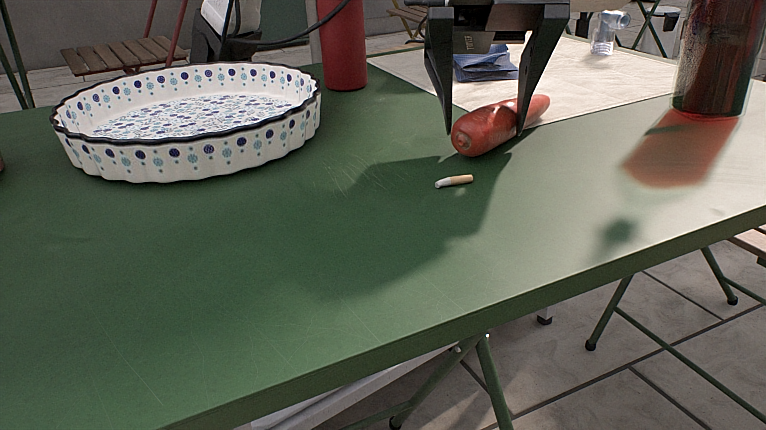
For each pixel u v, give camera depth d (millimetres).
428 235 435
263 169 552
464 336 362
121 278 403
